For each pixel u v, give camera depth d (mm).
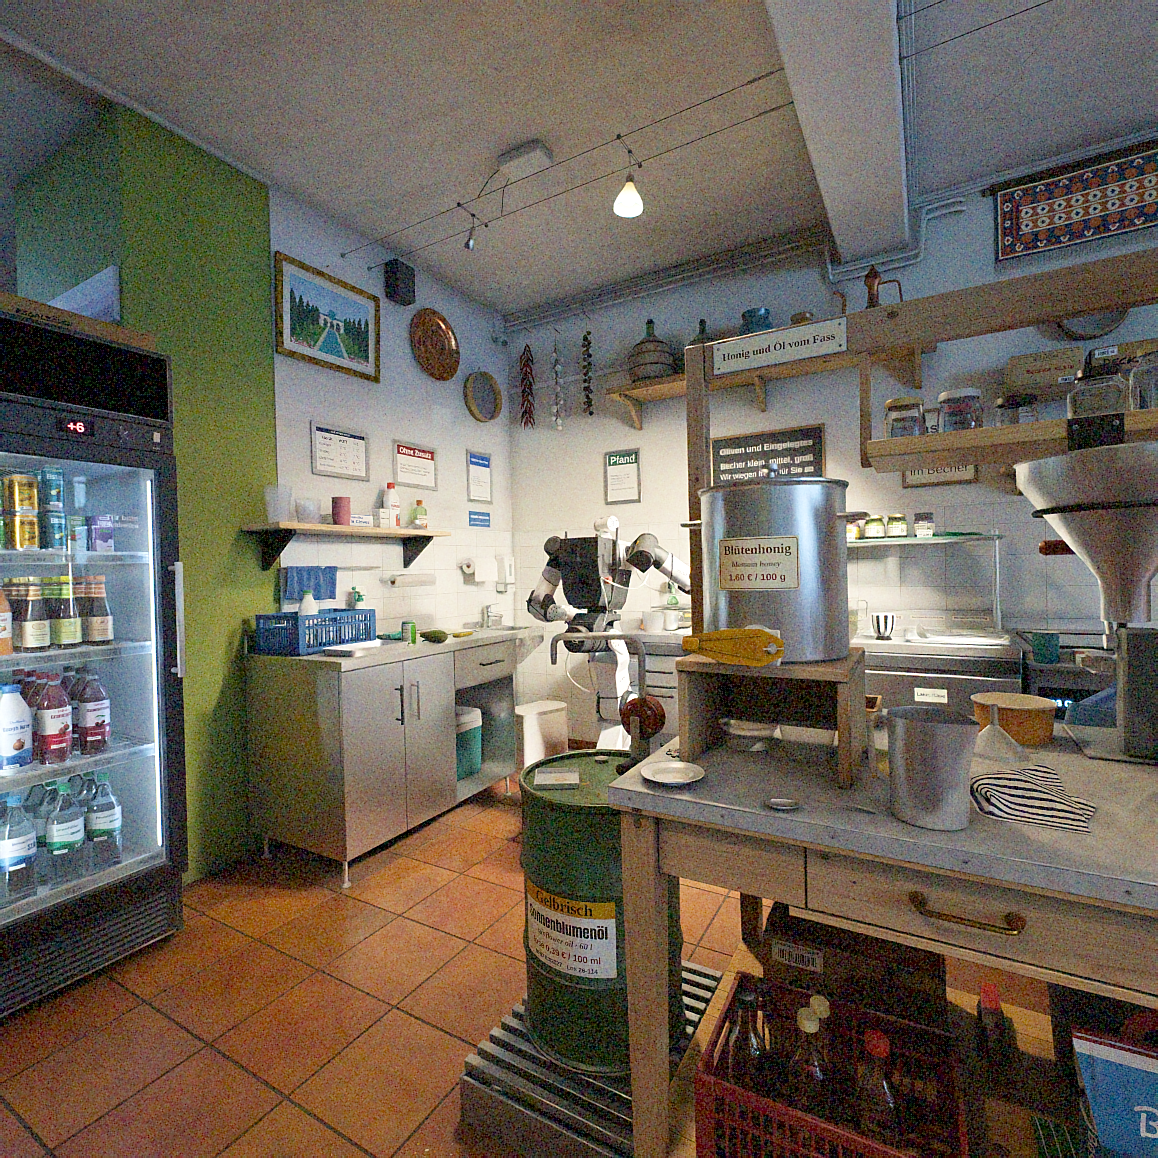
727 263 3480
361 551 3178
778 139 2571
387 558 3330
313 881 2423
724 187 2889
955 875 786
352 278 3163
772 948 1361
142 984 1833
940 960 1407
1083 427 966
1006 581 2874
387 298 3367
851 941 1516
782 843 928
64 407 1775
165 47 2052
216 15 1939
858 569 3196
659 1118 1032
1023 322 1085
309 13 1940
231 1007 1726
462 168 2706
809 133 2217
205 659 2487
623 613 3898
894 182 2517
